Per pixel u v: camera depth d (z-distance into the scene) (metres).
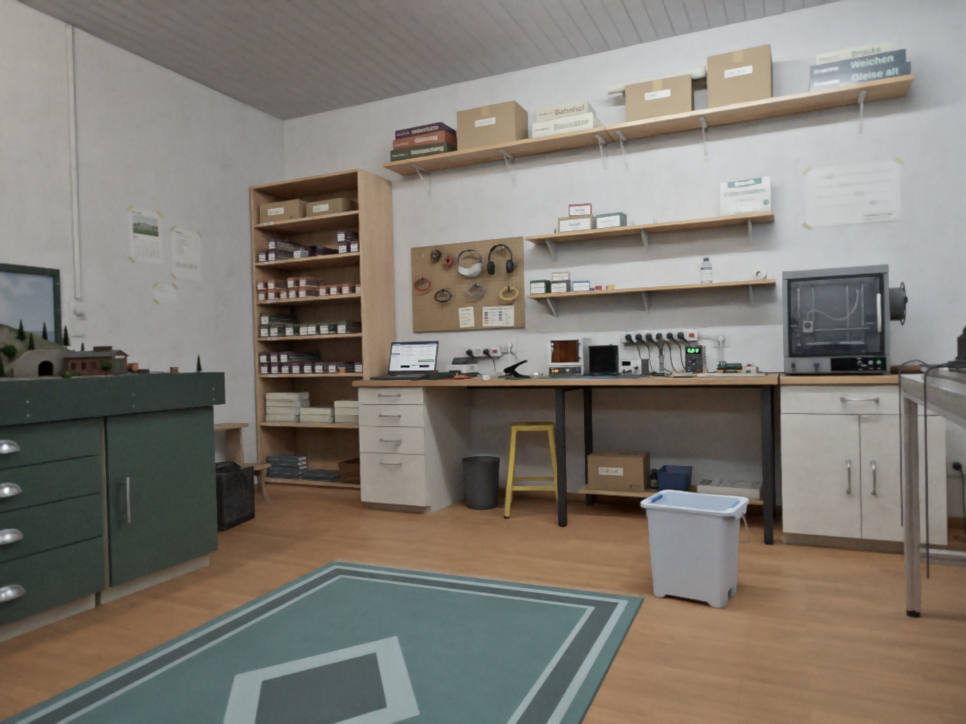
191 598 2.516
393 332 4.486
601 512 3.722
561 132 3.771
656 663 1.898
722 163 3.633
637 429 3.858
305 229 4.659
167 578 2.733
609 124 3.885
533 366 4.114
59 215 3.369
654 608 2.307
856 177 3.369
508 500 3.634
